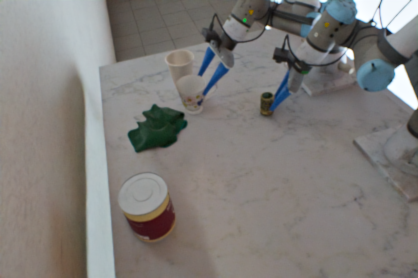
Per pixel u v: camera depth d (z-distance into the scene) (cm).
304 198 68.4
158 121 83.4
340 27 64.0
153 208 56.5
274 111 89.0
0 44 54.0
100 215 87.3
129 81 106.0
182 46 295.7
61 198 61.7
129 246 64.1
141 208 56.7
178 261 61.0
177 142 83.7
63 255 55.7
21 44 63.2
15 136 49.6
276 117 87.2
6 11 61.3
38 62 70.2
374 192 68.0
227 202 69.3
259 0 73.7
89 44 152.6
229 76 103.0
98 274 72.2
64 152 70.9
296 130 83.0
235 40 78.4
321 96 91.7
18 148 49.5
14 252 41.1
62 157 68.7
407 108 85.5
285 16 76.7
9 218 41.9
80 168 80.0
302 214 65.7
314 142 79.5
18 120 52.2
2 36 55.8
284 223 64.7
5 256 39.1
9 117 49.4
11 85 53.3
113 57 268.7
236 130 85.0
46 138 62.3
